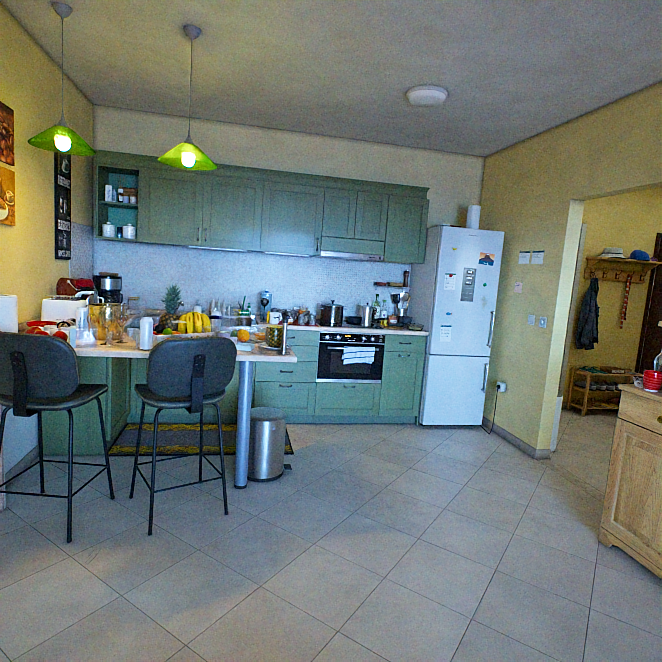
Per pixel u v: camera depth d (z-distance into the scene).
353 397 4.115
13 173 2.554
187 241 3.880
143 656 1.603
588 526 2.697
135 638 1.676
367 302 4.624
